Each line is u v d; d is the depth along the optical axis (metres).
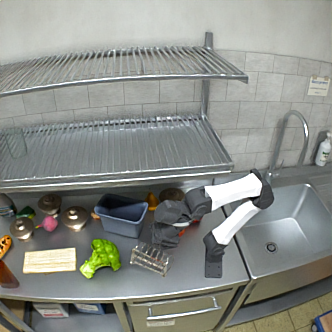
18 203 1.299
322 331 1.257
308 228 1.431
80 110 1.122
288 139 1.369
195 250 1.099
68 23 0.900
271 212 1.535
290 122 1.305
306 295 1.501
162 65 1.058
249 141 1.341
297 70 1.132
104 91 1.089
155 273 1.005
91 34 0.945
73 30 0.921
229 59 1.074
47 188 0.844
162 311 1.118
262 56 1.078
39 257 1.022
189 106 1.185
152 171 0.866
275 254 1.372
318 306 1.575
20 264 0.988
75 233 1.161
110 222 1.123
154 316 1.042
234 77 0.714
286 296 1.523
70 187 0.855
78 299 0.887
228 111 1.224
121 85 1.085
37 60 0.898
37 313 1.405
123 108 1.148
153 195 1.257
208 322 1.328
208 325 1.368
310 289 1.536
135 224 1.060
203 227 1.206
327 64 1.122
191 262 1.049
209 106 1.197
